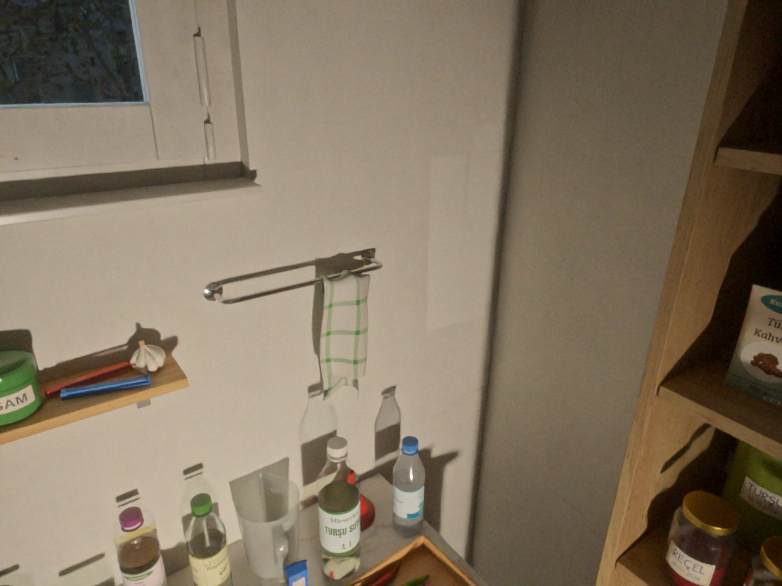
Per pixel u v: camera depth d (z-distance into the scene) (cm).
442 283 118.3
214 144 79.3
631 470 69.2
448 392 132.1
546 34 104.6
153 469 90.7
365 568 101.5
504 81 110.0
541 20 104.8
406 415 125.4
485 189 116.9
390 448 125.8
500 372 136.3
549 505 132.1
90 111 69.7
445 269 117.5
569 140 105.5
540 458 131.1
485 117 110.1
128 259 77.5
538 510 135.7
